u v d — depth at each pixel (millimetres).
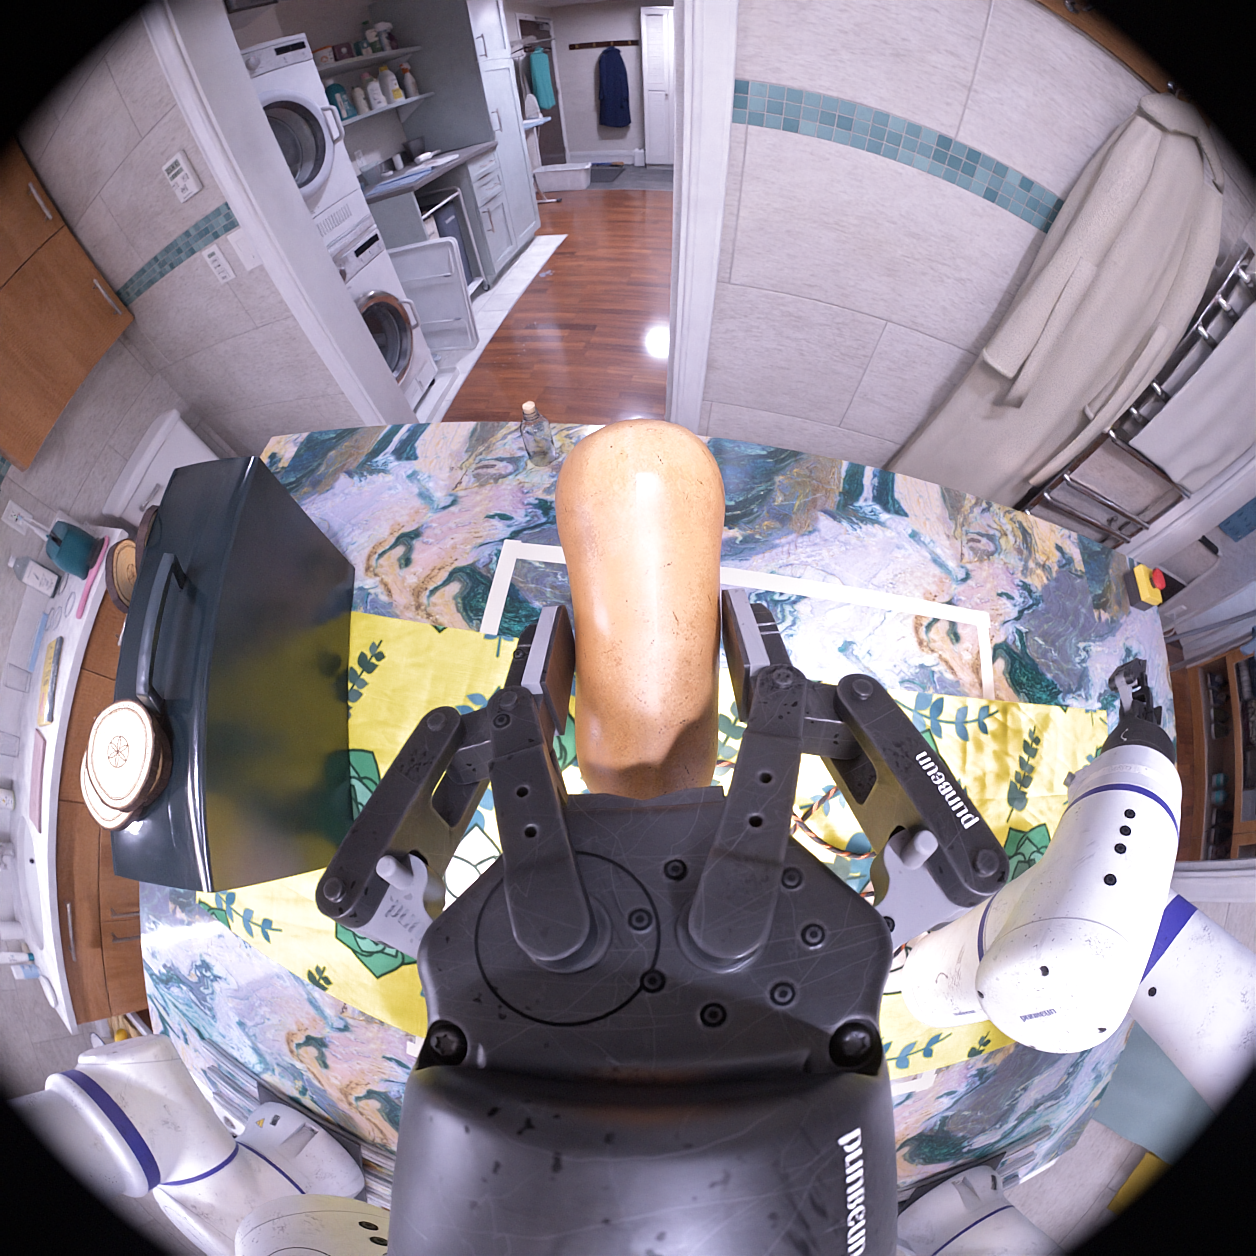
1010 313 399
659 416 1677
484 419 1731
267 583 330
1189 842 756
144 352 731
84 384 549
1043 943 100
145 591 232
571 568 138
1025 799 380
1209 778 779
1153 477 514
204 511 273
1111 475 600
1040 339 358
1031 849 355
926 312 528
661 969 54
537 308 2043
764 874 56
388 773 90
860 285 534
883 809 76
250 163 331
